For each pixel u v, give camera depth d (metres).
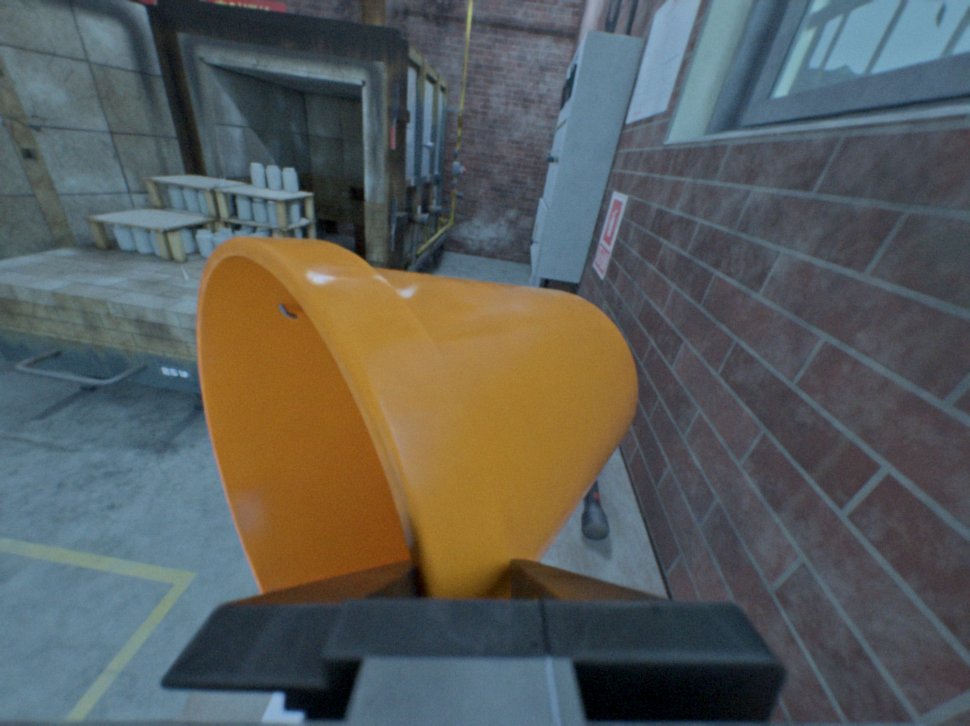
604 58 1.273
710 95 0.863
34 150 1.933
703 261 0.644
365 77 2.441
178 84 2.565
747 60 0.801
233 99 2.787
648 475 0.716
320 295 0.120
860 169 0.374
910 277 0.312
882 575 0.296
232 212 2.277
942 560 0.261
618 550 0.625
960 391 0.267
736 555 0.456
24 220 1.969
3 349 1.654
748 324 0.503
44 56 1.858
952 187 0.292
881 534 0.302
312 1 4.122
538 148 4.588
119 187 2.265
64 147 2.013
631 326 0.936
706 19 0.802
